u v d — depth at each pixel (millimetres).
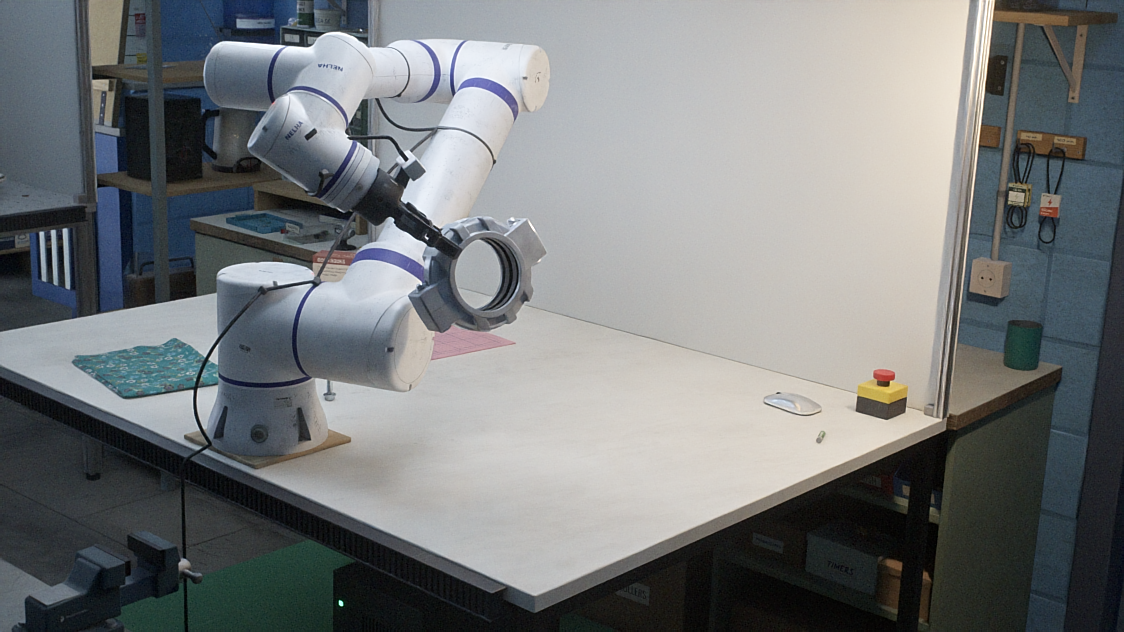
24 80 4764
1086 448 3323
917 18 2721
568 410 2767
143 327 3203
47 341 3075
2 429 5260
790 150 2948
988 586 3265
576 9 3258
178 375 2857
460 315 2256
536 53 2710
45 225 4471
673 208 3168
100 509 4599
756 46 2962
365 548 2186
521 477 2426
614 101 3228
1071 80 3167
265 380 2441
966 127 2670
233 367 2447
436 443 2567
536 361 3066
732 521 2331
